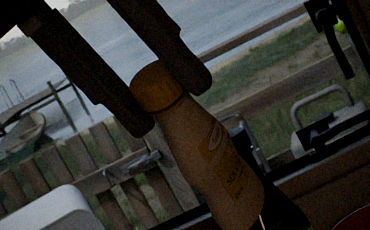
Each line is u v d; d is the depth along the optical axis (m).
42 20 0.480
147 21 0.468
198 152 0.509
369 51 0.909
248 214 0.539
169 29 0.478
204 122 0.513
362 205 0.908
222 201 0.529
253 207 0.542
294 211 0.677
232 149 0.534
